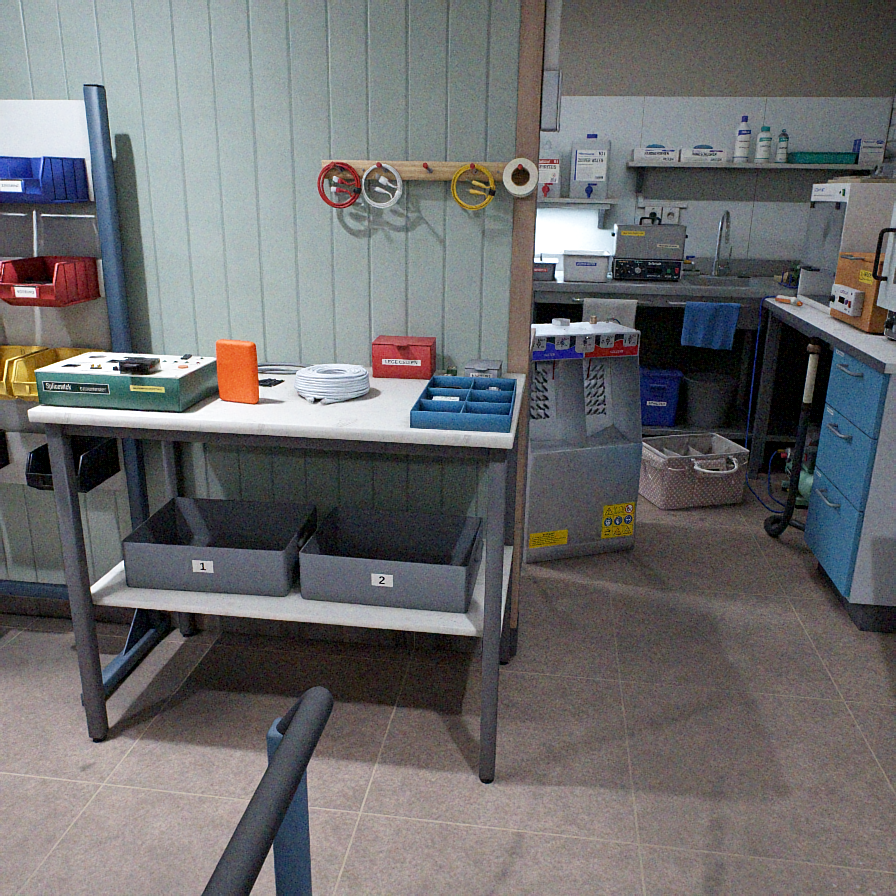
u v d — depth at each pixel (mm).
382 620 1820
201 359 1840
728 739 2032
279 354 2203
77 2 1999
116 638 2435
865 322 2781
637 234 3882
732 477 3524
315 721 580
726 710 2146
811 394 2950
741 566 2983
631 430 3048
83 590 1856
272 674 2269
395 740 2006
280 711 2109
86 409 1708
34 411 1693
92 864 1624
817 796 1844
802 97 4018
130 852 1655
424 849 1676
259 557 1887
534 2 1867
